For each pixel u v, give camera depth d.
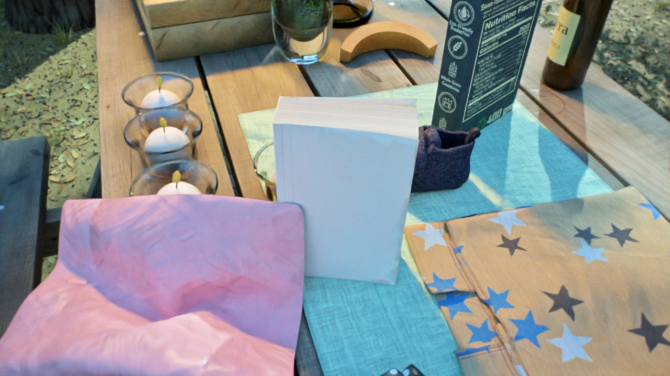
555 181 0.643
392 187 0.444
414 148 0.410
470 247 0.551
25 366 0.425
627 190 0.605
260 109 0.744
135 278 0.502
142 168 0.648
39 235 0.989
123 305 0.499
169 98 0.667
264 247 0.479
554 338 0.474
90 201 0.536
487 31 0.596
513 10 0.613
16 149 1.149
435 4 1.009
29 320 0.475
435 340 0.481
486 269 0.531
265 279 0.486
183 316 0.455
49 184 1.728
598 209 0.589
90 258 0.526
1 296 0.874
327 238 0.493
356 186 0.448
